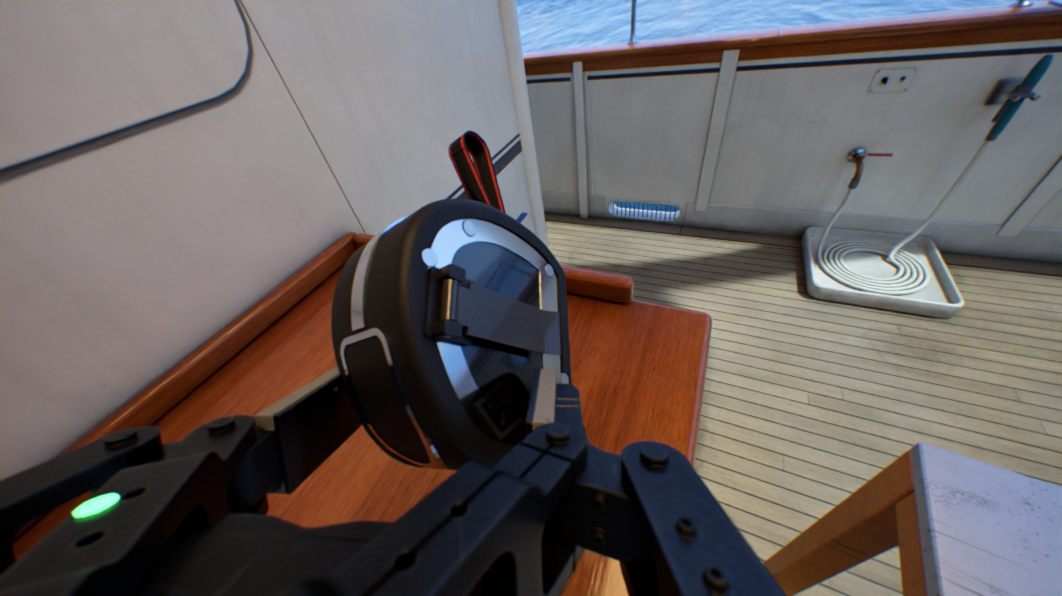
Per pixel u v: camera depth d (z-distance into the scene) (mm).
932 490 281
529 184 1185
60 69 317
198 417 409
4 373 324
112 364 385
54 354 348
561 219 2282
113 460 73
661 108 1696
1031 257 1489
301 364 446
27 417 340
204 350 442
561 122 1940
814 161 1585
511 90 993
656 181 1939
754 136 1616
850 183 1474
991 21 1133
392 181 679
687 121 1687
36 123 311
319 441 105
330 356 448
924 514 276
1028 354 1214
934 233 1572
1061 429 1042
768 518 995
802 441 1124
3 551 60
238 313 485
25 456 343
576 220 2247
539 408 90
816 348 1351
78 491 68
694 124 1683
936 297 1392
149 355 411
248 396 421
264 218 492
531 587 57
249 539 53
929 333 1325
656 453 67
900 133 1408
